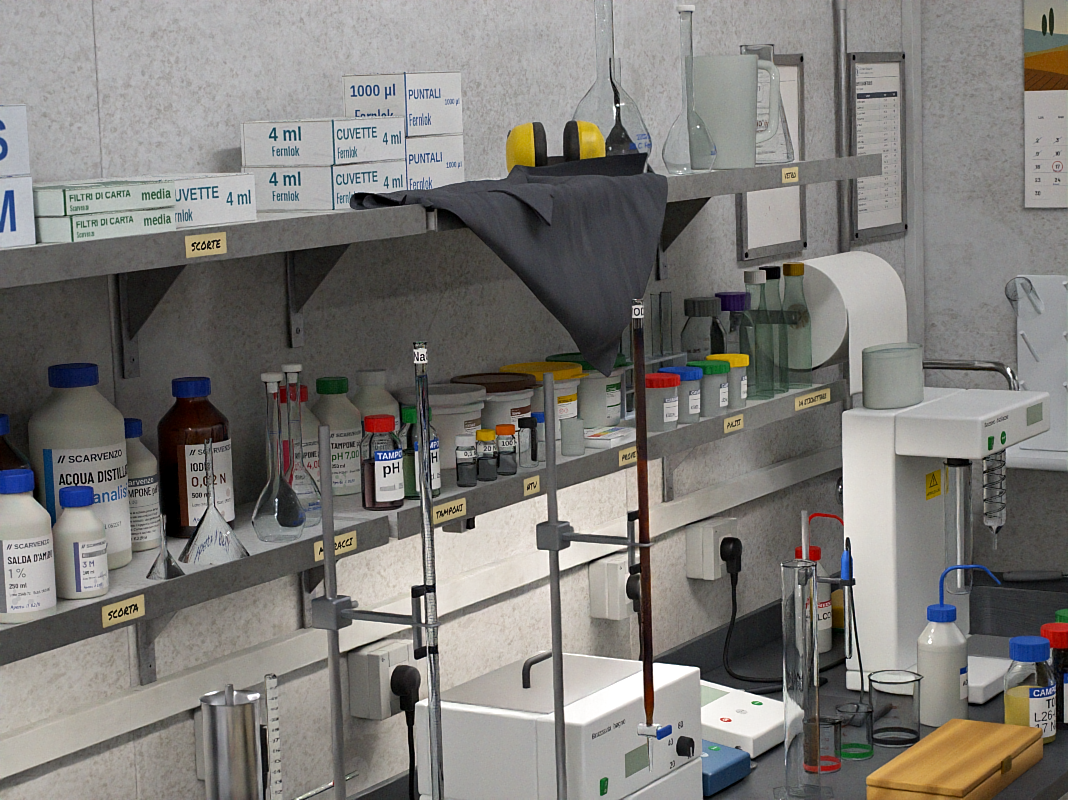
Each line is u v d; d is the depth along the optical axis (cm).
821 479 420.0
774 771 327.3
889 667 363.0
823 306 381.7
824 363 385.0
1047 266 438.8
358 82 284.1
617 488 358.1
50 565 222.6
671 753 303.5
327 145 268.2
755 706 344.4
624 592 350.9
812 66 410.2
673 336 371.3
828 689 369.5
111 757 263.9
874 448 359.6
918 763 313.8
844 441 362.0
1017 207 440.3
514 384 309.6
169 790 272.6
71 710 257.1
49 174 252.0
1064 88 431.9
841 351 384.2
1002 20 437.2
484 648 328.3
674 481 373.4
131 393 264.4
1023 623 435.0
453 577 319.4
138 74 263.3
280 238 236.0
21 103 248.0
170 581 233.9
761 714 341.2
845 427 361.6
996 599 437.2
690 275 375.3
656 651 370.6
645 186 296.7
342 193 270.3
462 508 277.8
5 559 220.1
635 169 306.1
